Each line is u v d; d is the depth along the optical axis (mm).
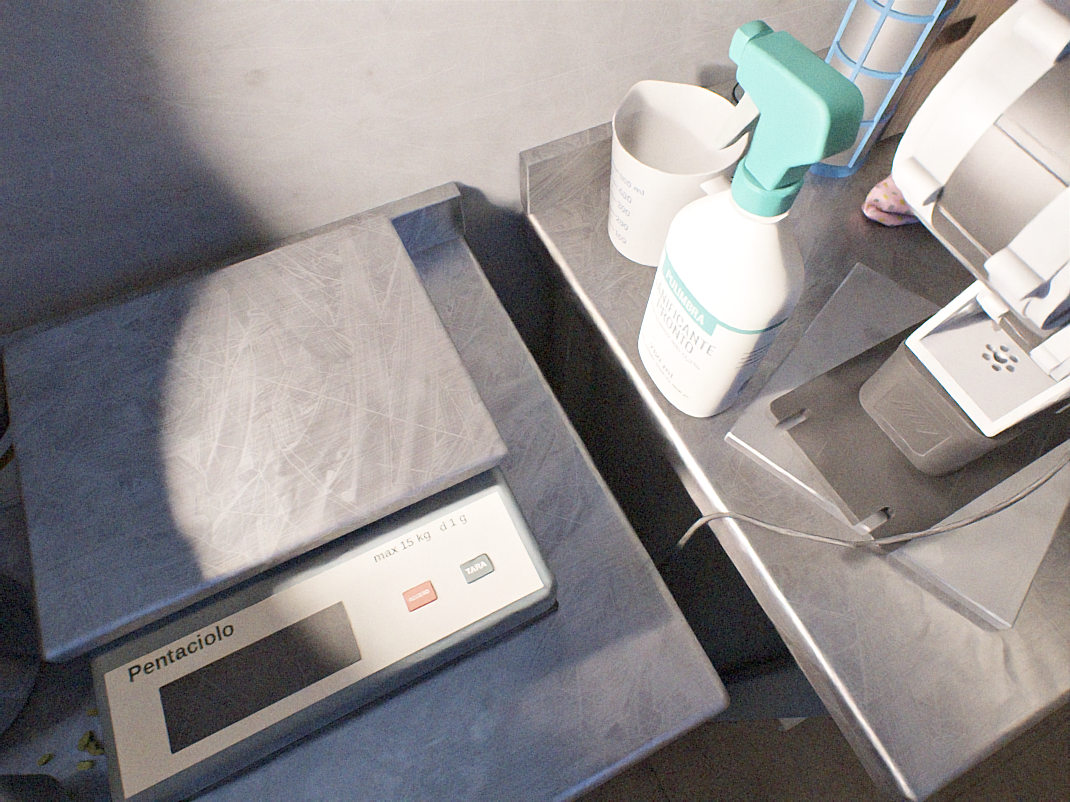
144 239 448
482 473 389
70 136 372
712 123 509
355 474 359
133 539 340
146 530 343
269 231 491
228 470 359
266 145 432
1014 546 429
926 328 399
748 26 299
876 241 571
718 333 389
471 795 370
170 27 350
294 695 331
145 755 317
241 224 474
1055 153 151
